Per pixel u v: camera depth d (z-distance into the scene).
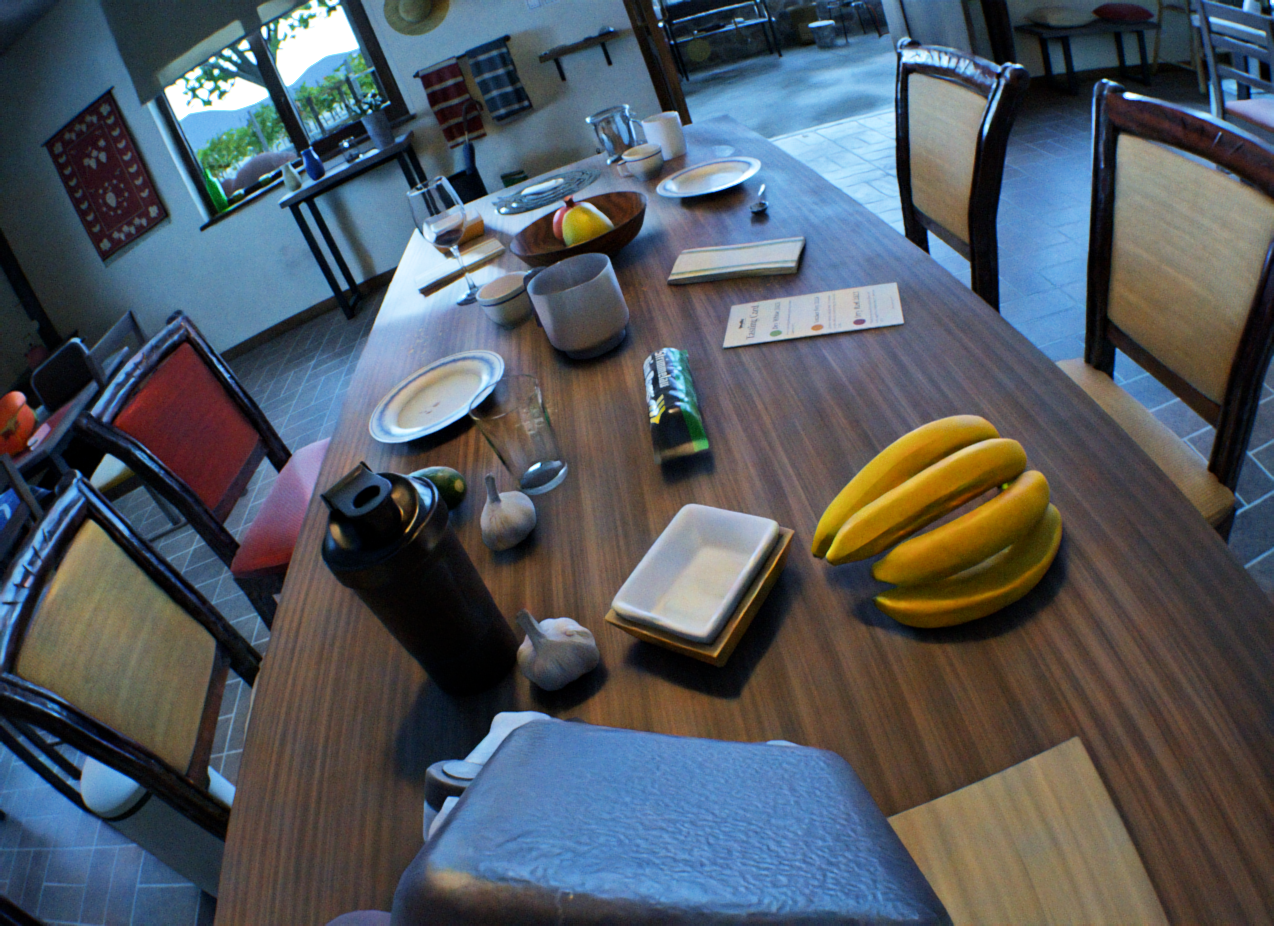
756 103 4.918
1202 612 0.413
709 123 1.747
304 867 0.493
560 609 0.633
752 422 0.745
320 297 4.150
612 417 0.832
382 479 0.499
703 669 0.540
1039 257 2.243
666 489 0.709
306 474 1.604
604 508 0.717
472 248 1.463
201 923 1.269
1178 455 0.858
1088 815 0.341
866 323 0.814
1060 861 0.328
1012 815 0.362
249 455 1.593
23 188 3.233
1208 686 0.373
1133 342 0.943
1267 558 1.133
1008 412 0.636
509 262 1.349
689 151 1.581
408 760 0.553
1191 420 1.485
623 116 1.612
